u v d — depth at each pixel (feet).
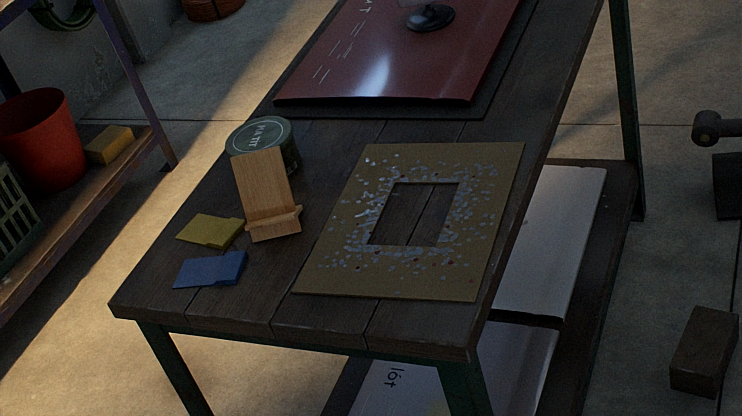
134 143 10.590
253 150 5.132
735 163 8.252
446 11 6.036
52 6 11.594
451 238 4.488
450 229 4.543
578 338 6.753
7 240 9.616
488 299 4.194
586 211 7.706
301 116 5.716
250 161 4.778
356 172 5.115
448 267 4.335
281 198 4.801
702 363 6.708
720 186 8.233
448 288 4.226
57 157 9.907
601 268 7.243
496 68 5.585
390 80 5.628
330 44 6.212
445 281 4.267
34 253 9.354
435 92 5.426
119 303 4.754
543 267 7.307
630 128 7.982
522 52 5.693
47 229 9.640
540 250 7.462
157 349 5.017
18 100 10.279
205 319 4.536
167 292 4.727
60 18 11.805
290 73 6.176
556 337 6.748
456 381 4.234
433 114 5.364
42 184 10.052
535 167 4.807
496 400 6.410
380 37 6.091
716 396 6.755
